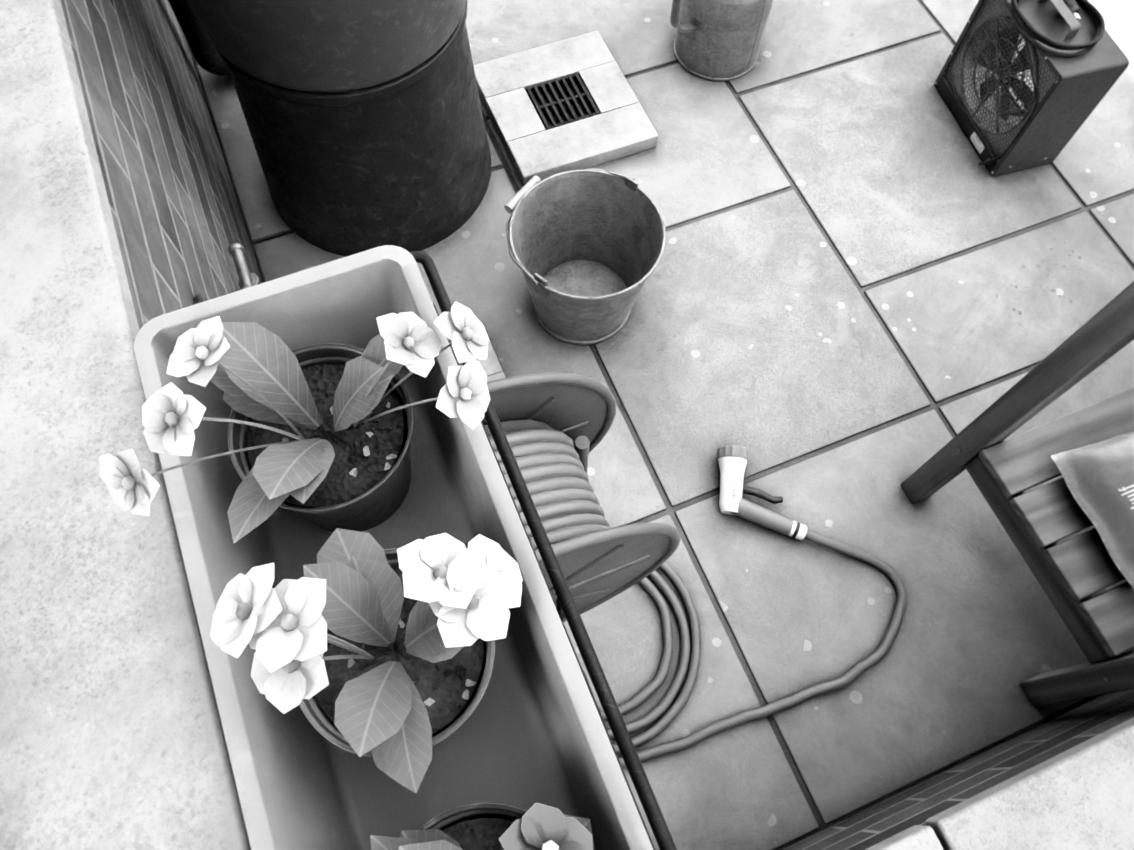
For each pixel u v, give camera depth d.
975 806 1.003
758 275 1.854
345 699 0.391
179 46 1.896
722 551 1.600
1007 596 1.576
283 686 0.368
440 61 1.508
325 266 0.506
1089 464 1.307
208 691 0.457
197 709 0.453
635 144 1.954
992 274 1.868
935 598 1.572
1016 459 1.376
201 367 0.393
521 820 0.330
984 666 1.524
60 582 0.479
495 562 0.399
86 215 0.581
